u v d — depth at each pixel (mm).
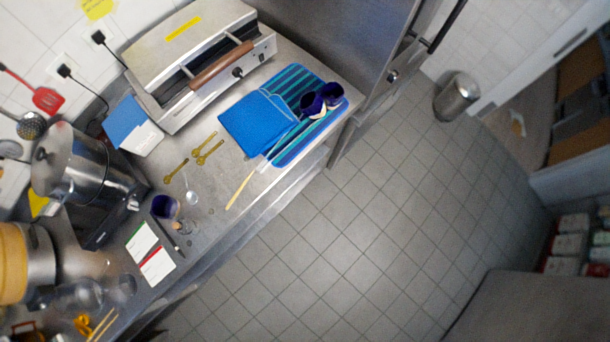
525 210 1392
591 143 939
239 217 528
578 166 936
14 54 264
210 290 1258
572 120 1314
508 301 880
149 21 554
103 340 402
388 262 1316
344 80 637
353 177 1479
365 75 594
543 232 1325
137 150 515
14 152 356
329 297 1257
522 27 820
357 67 593
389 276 1289
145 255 487
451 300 1221
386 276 1290
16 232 345
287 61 657
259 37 562
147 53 445
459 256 1311
